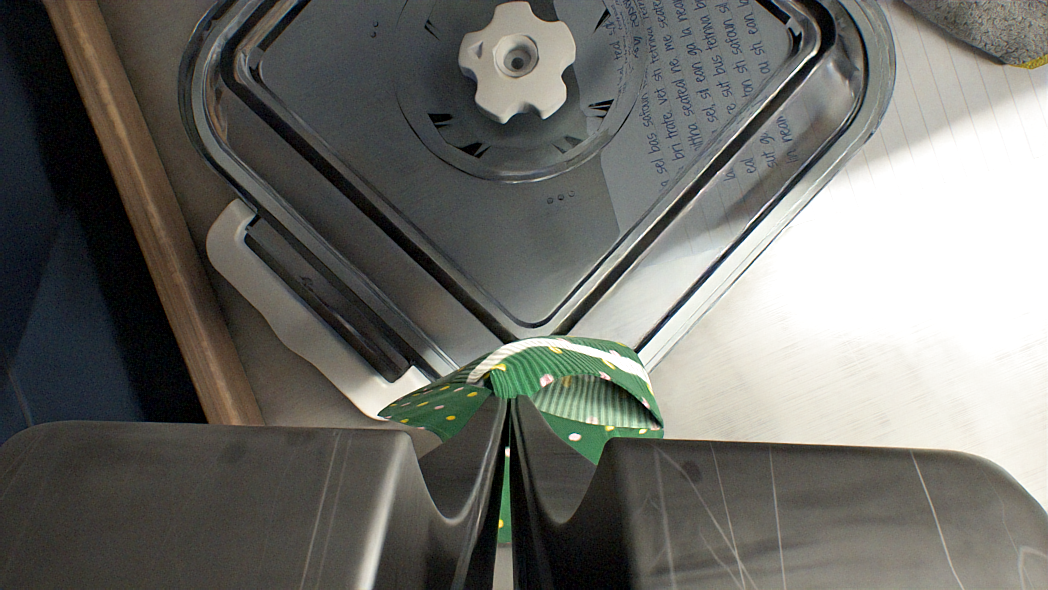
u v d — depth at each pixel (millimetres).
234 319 268
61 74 324
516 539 106
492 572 115
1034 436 241
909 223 248
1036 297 243
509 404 132
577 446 231
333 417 263
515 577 111
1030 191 246
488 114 237
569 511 66
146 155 262
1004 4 239
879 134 251
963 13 240
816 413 248
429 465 86
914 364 246
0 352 221
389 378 262
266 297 260
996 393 243
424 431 259
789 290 251
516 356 138
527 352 140
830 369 248
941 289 246
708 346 252
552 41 230
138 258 319
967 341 245
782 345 250
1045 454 240
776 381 249
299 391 264
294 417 264
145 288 314
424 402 199
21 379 224
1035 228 245
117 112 256
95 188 310
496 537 121
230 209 261
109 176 325
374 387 254
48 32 329
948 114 249
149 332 303
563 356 143
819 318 249
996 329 244
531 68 229
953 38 251
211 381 245
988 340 244
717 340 252
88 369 256
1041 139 246
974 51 250
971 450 242
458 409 219
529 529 72
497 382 131
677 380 252
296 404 264
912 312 247
